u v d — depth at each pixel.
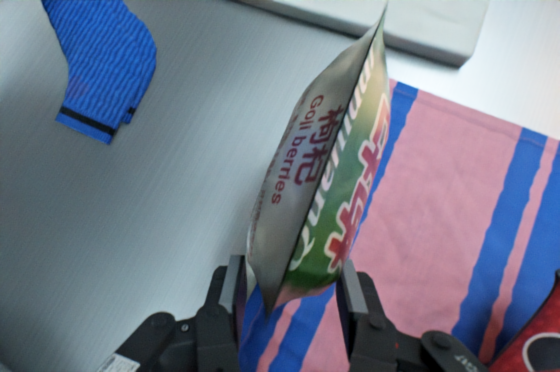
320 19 0.326
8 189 0.330
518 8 0.313
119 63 0.346
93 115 0.333
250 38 0.343
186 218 0.298
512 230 0.259
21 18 0.394
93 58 0.352
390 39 0.309
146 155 0.321
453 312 0.249
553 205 0.260
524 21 0.308
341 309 0.158
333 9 0.317
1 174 0.336
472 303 0.249
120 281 0.289
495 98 0.292
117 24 0.362
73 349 0.278
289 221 0.133
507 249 0.256
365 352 0.118
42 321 0.288
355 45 0.156
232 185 0.301
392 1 0.311
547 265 0.249
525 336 0.190
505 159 0.275
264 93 0.323
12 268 0.306
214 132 0.318
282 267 0.121
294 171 0.146
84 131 0.332
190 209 0.299
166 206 0.303
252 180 0.299
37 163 0.334
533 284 0.247
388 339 0.123
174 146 0.319
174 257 0.289
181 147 0.318
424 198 0.274
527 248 0.254
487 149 0.279
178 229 0.296
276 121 0.313
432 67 0.308
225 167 0.306
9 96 0.363
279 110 0.316
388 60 0.315
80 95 0.341
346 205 0.144
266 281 0.131
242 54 0.339
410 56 0.314
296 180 0.142
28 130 0.347
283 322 0.262
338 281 0.165
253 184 0.298
